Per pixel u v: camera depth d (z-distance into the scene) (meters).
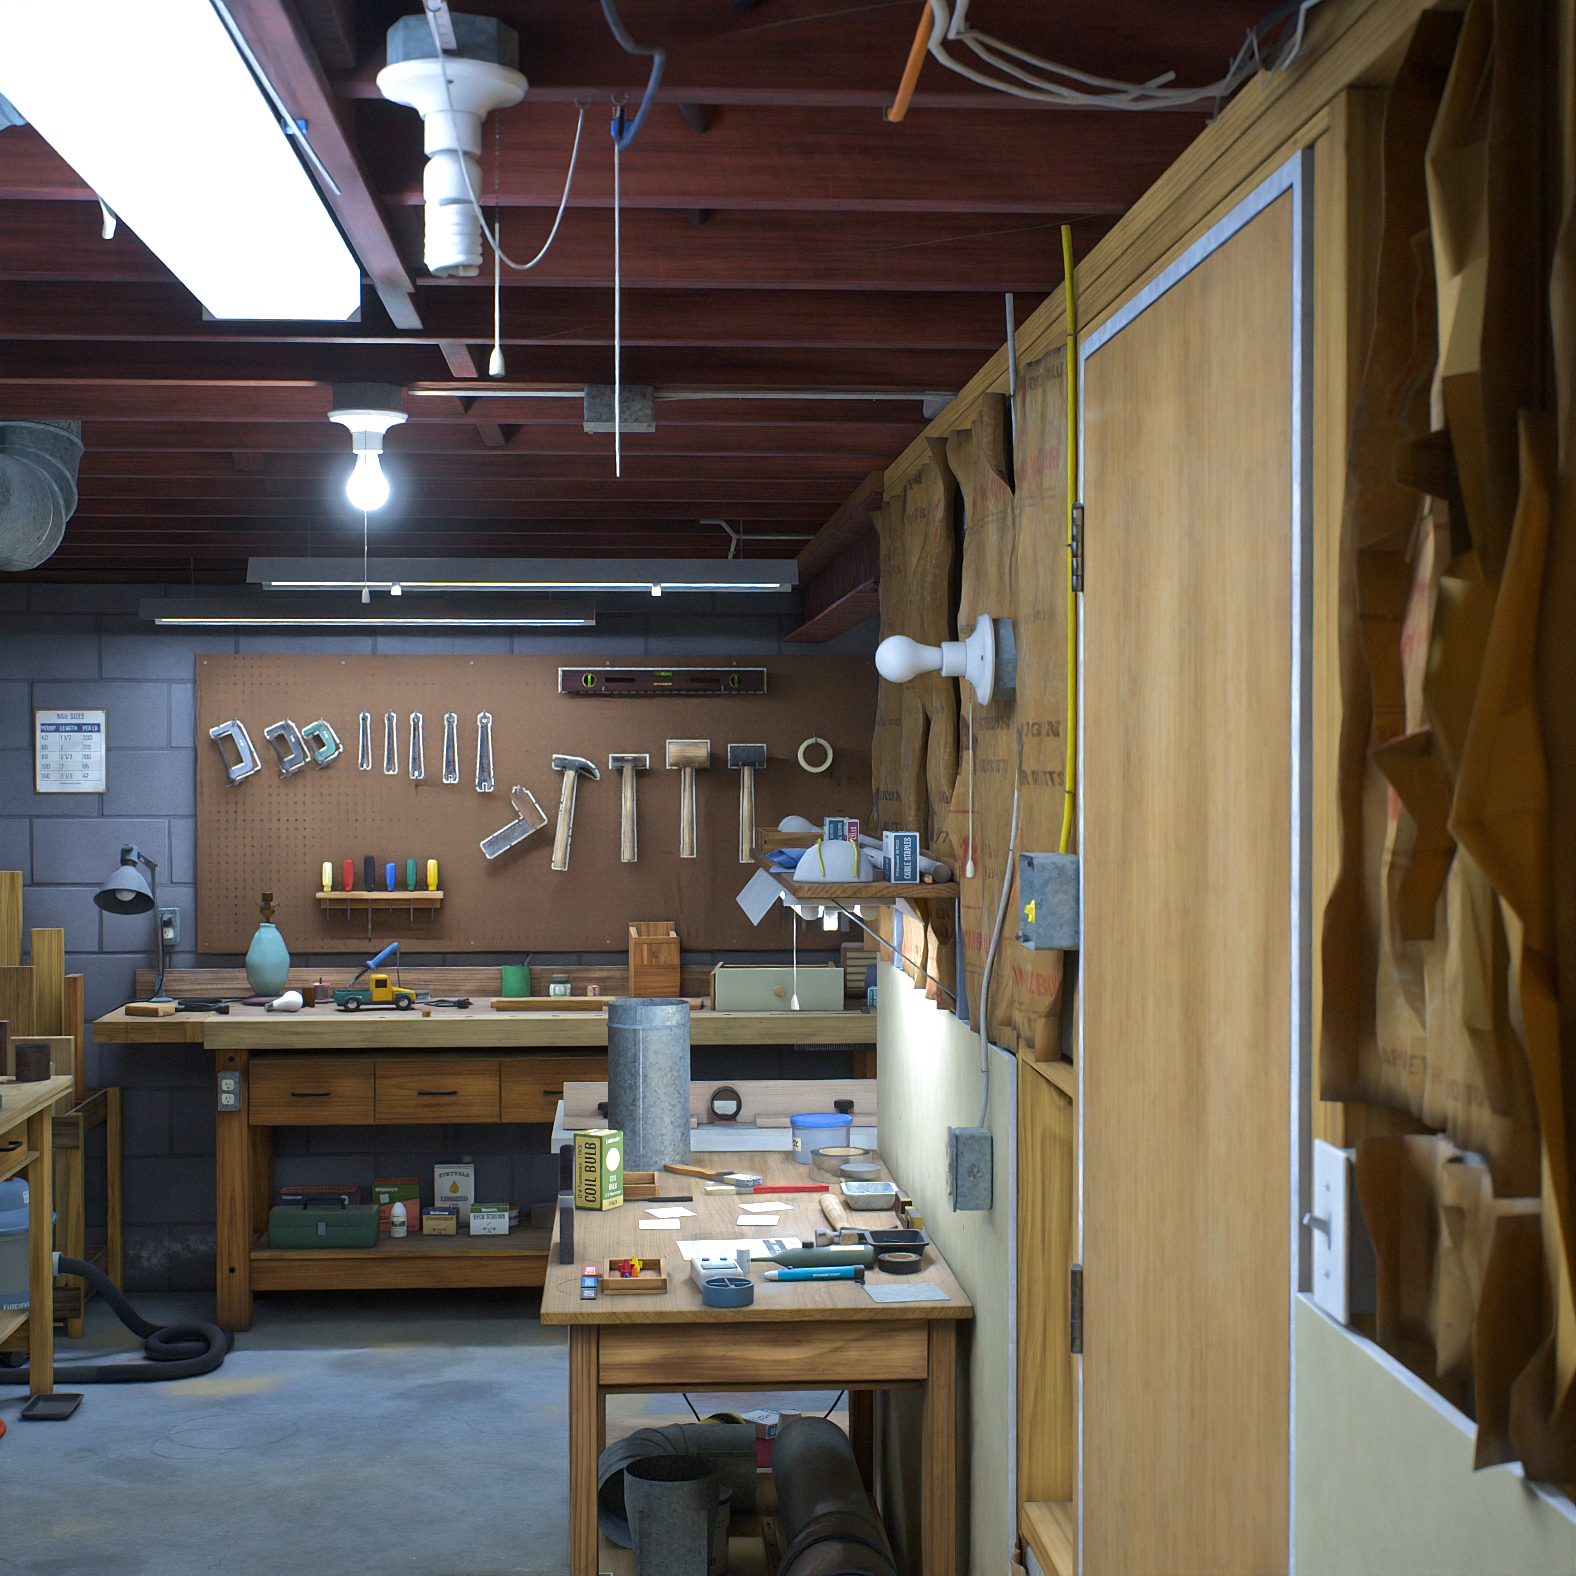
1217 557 2.003
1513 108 1.307
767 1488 4.565
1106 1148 2.472
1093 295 2.574
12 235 2.733
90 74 1.681
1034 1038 2.822
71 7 1.529
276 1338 6.719
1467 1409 1.694
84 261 2.738
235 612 6.673
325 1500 5.272
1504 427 1.307
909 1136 4.157
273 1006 6.890
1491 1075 1.315
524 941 7.317
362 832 7.280
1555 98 1.297
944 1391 3.386
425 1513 5.182
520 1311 7.039
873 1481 4.878
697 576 5.534
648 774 7.333
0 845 7.238
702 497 5.223
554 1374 6.330
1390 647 1.488
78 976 7.076
